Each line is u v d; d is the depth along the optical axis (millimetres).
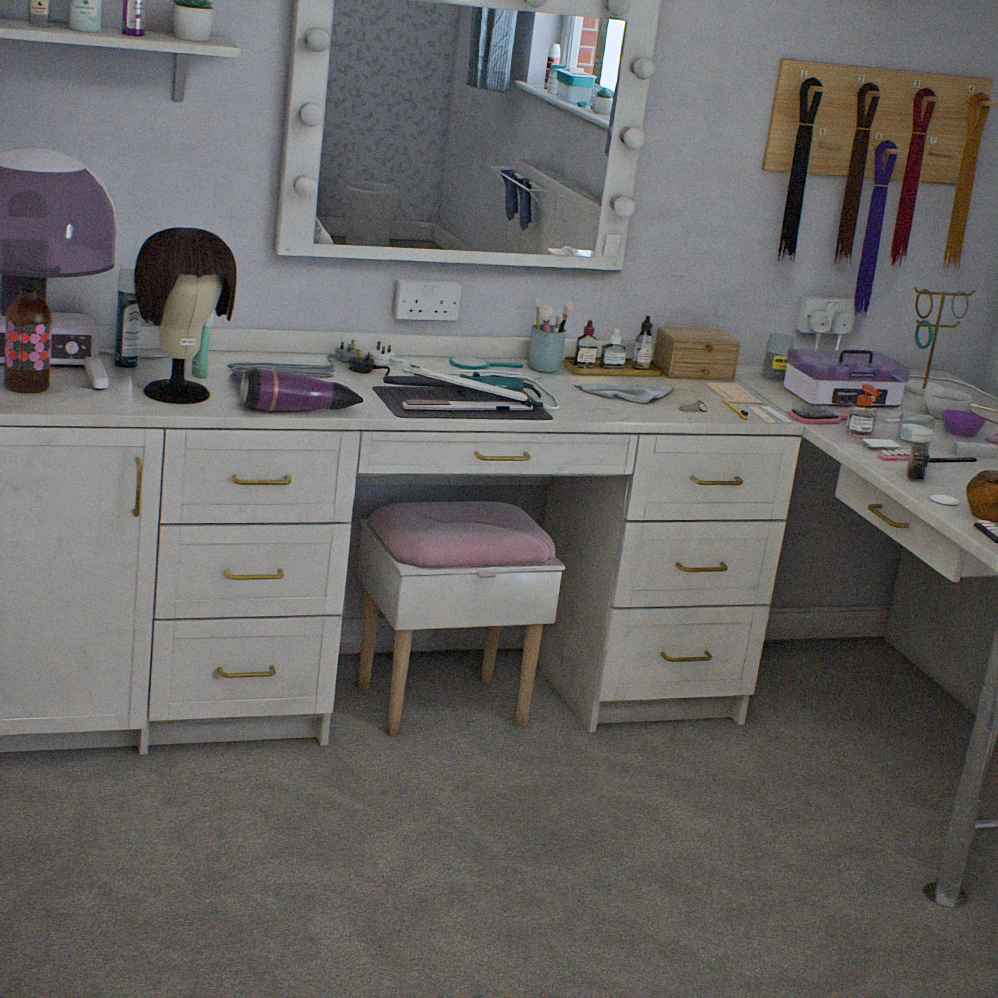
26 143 3701
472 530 3950
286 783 3738
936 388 4225
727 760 4075
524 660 4050
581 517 4165
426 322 4127
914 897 3609
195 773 3732
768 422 3965
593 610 4099
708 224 4267
